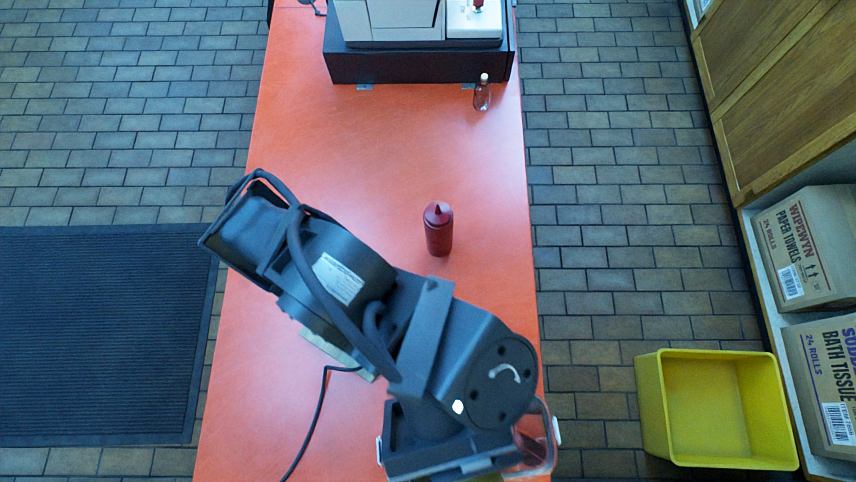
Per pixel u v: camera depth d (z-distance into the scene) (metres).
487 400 0.236
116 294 1.823
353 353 0.265
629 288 1.809
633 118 2.093
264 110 1.033
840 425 1.373
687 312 1.772
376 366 0.217
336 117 1.024
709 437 1.610
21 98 2.184
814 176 1.525
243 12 2.358
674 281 1.817
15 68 2.249
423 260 0.901
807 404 1.498
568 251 1.868
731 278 1.818
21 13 2.378
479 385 0.232
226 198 0.495
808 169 1.478
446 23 0.920
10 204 1.982
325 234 0.262
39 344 1.757
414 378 0.221
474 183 0.960
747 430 1.609
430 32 0.913
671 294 1.798
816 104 1.412
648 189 1.963
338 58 0.973
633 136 2.058
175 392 1.687
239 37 2.299
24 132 2.114
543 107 2.121
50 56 2.273
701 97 2.126
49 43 2.303
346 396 0.812
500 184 0.958
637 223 1.908
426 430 0.316
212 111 2.141
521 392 0.251
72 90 2.196
